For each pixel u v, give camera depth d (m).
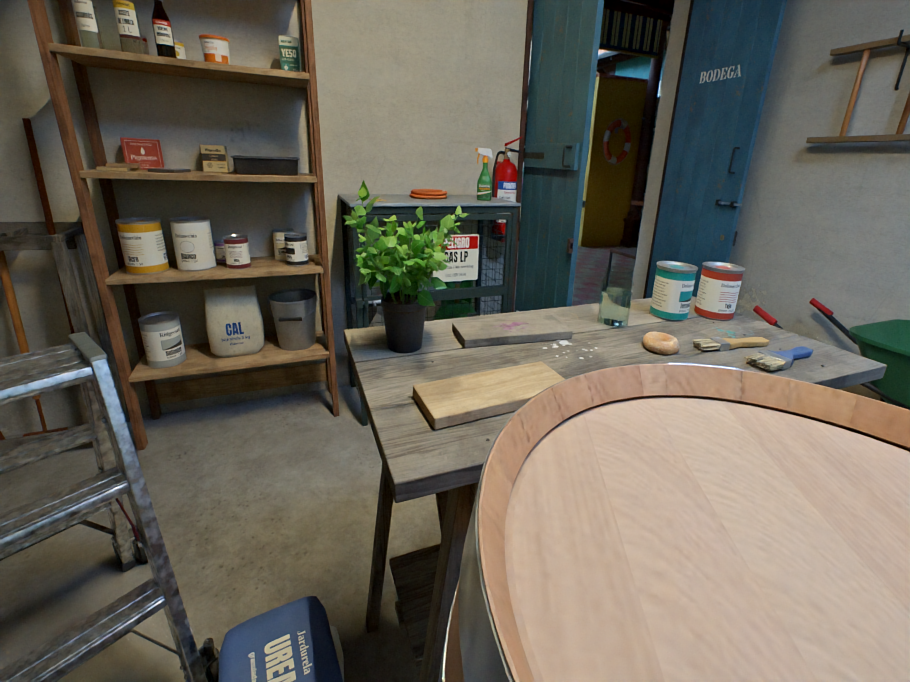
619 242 7.858
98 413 1.152
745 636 0.281
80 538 1.609
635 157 7.450
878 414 0.502
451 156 2.575
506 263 2.389
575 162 2.231
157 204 2.096
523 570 0.319
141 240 1.878
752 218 3.050
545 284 2.652
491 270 2.902
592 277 5.581
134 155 1.945
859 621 0.294
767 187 2.938
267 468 2.004
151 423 2.286
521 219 2.882
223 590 1.442
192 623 1.339
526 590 0.304
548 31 2.405
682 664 0.263
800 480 0.424
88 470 1.941
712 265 1.322
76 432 1.184
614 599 0.300
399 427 0.725
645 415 0.523
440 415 0.721
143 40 1.836
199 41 1.979
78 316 1.889
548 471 0.422
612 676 0.255
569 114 2.279
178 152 2.068
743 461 0.448
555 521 0.364
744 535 0.358
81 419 2.241
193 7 1.938
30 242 1.837
